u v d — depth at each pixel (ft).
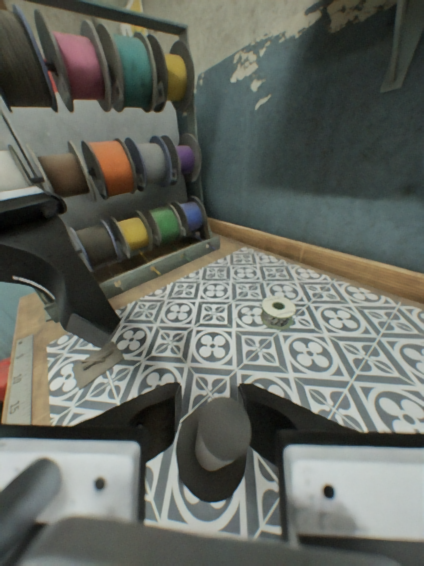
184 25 1.204
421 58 0.782
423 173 0.902
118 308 1.294
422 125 0.848
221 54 1.411
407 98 0.850
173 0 1.531
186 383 0.820
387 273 1.113
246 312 1.061
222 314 1.141
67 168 1.101
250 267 1.551
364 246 1.210
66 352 1.026
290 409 0.253
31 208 0.287
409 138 0.892
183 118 1.995
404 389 0.716
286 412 0.245
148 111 1.319
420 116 0.843
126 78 1.074
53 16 2.369
